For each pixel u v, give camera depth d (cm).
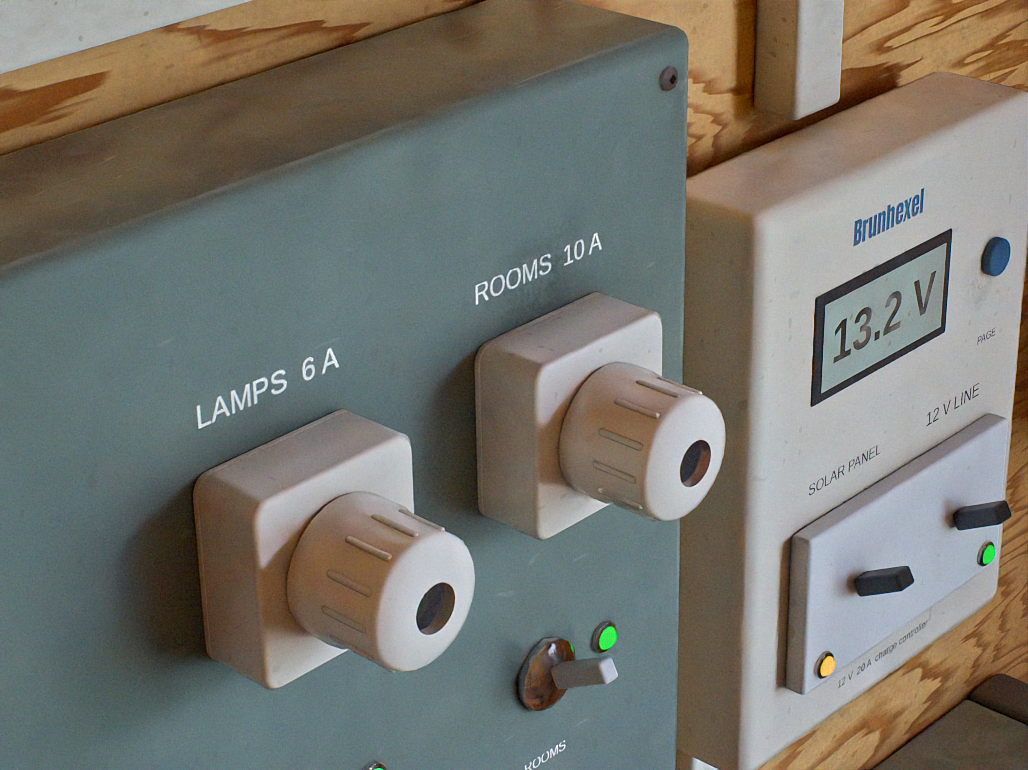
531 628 75.8
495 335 70.1
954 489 94.9
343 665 69.3
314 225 63.0
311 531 62.1
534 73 69.0
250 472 62.4
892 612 94.0
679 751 96.7
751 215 81.6
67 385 58.2
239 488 61.7
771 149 87.3
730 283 82.6
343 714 69.9
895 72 96.7
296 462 62.9
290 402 64.3
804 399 86.2
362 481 63.6
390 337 66.6
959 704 117.7
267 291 62.4
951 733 115.3
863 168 85.6
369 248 64.9
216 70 69.0
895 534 92.3
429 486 69.9
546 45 71.5
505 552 73.6
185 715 64.8
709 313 83.8
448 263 67.6
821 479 88.8
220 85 69.3
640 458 67.7
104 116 66.3
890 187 86.4
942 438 95.0
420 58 70.5
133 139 64.3
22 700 60.1
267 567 61.7
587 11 74.6
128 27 62.5
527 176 69.1
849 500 90.6
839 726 109.5
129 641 62.4
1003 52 102.8
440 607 63.8
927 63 98.4
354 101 66.9
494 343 69.6
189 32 67.8
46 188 61.0
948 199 89.8
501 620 74.5
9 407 57.0
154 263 59.1
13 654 59.4
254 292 62.1
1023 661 122.6
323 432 64.5
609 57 70.7
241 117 65.8
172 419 61.2
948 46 99.2
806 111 88.7
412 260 66.4
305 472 62.4
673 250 75.6
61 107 65.1
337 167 63.1
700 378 85.2
